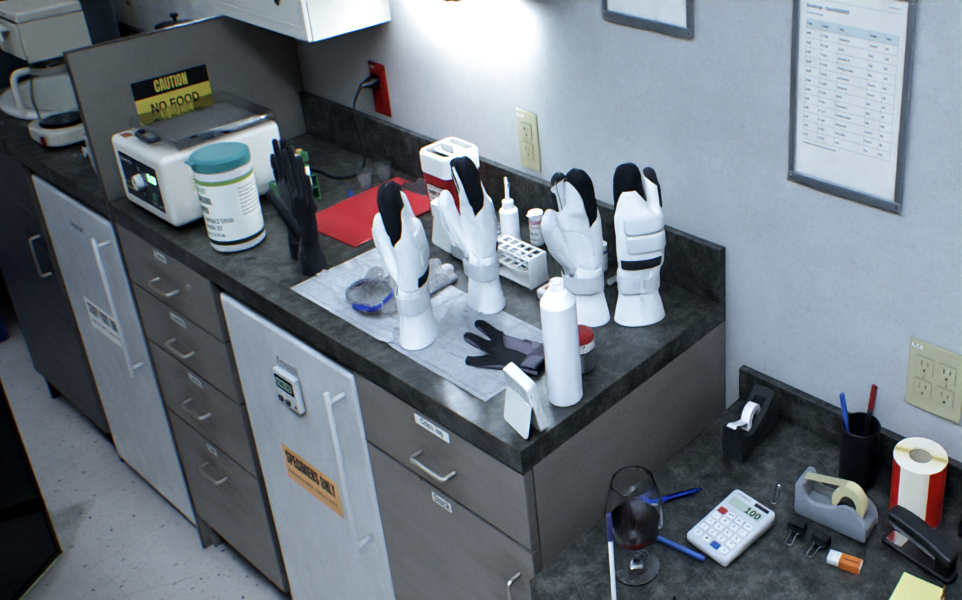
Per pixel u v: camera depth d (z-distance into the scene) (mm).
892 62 1606
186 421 2649
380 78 2551
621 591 1626
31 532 2716
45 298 3115
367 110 2651
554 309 1646
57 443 3347
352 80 2649
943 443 1805
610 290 2072
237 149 2197
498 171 2344
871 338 1829
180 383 2577
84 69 2346
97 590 2784
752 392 1983
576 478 1765
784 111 1781
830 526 1743
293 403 2127
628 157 2076
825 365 1922
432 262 2147
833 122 1717
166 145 2311
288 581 2605
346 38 2599
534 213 2220
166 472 2935
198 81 2571
